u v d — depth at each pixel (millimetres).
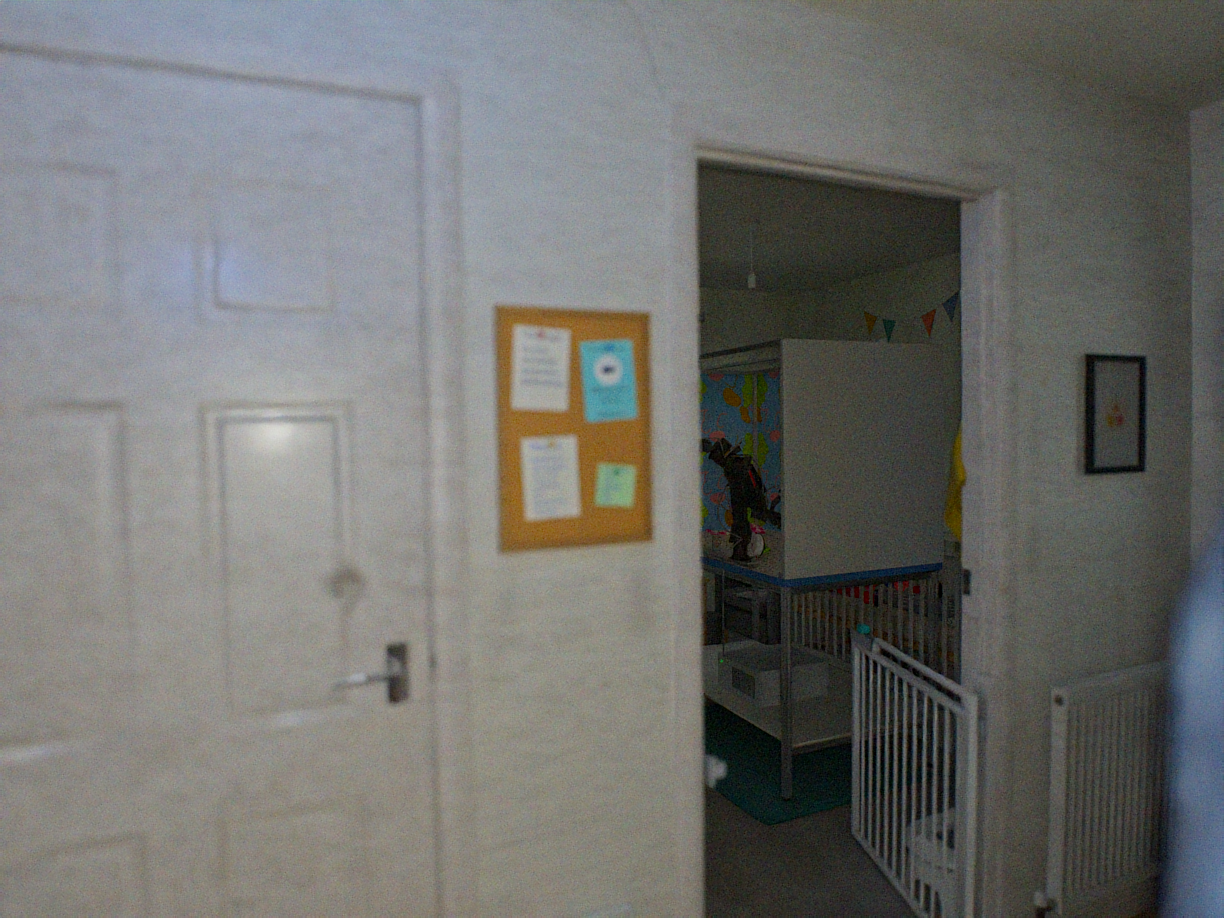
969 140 1870
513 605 1447
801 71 1670
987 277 1932
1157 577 2209
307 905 1318
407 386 1360
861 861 2549
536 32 1434
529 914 1475
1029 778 2017
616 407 1503
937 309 4212
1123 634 2154
